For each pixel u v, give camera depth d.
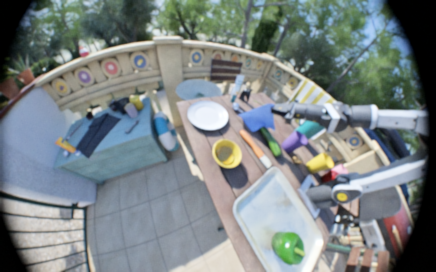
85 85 0.444
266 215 0.233
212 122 0.418
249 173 0.309
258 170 0.320
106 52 0.388
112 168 0.639
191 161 1.032
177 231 0.653
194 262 0.530
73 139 0.417
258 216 0.230
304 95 0.868
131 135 0.540
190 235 0.651
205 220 0.739
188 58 0.750
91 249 0.356
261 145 0.392
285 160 0.365
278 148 0.347
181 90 0.757
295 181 0.311
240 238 0.196
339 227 0.426
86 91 0.470
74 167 0.396
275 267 0.148
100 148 0.442
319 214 0.233
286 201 0.261
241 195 0.264
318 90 0.711
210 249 0.605
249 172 0.311
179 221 0.702
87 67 0.389
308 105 0.217
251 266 0.154
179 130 1.282
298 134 0.357
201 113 0.443
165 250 0.548
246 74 1.144
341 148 0.615
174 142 0.861
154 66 0.670
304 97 0.874
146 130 0.582
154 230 0.620
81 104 0.506
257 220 0.224
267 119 0.410
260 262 0.159
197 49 0.718
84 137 0.436
